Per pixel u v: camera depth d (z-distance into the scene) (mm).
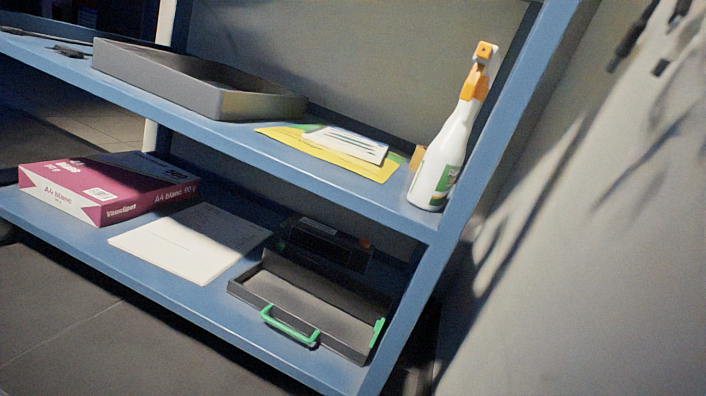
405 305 488
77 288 724
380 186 539
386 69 906
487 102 806
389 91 919
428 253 458
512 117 389
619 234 304
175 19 972
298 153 549
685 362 191
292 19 940
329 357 619
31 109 1452
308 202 1072
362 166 586
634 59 439
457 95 875
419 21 855
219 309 632
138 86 570
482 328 555
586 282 321
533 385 332
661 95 338
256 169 1093
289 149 552
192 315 610
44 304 665
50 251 790
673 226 245
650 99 355
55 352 591
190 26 1029
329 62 943
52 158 1157
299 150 567
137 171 880
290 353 597
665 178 277
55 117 1462
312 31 934
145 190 809
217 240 819
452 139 473
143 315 720
